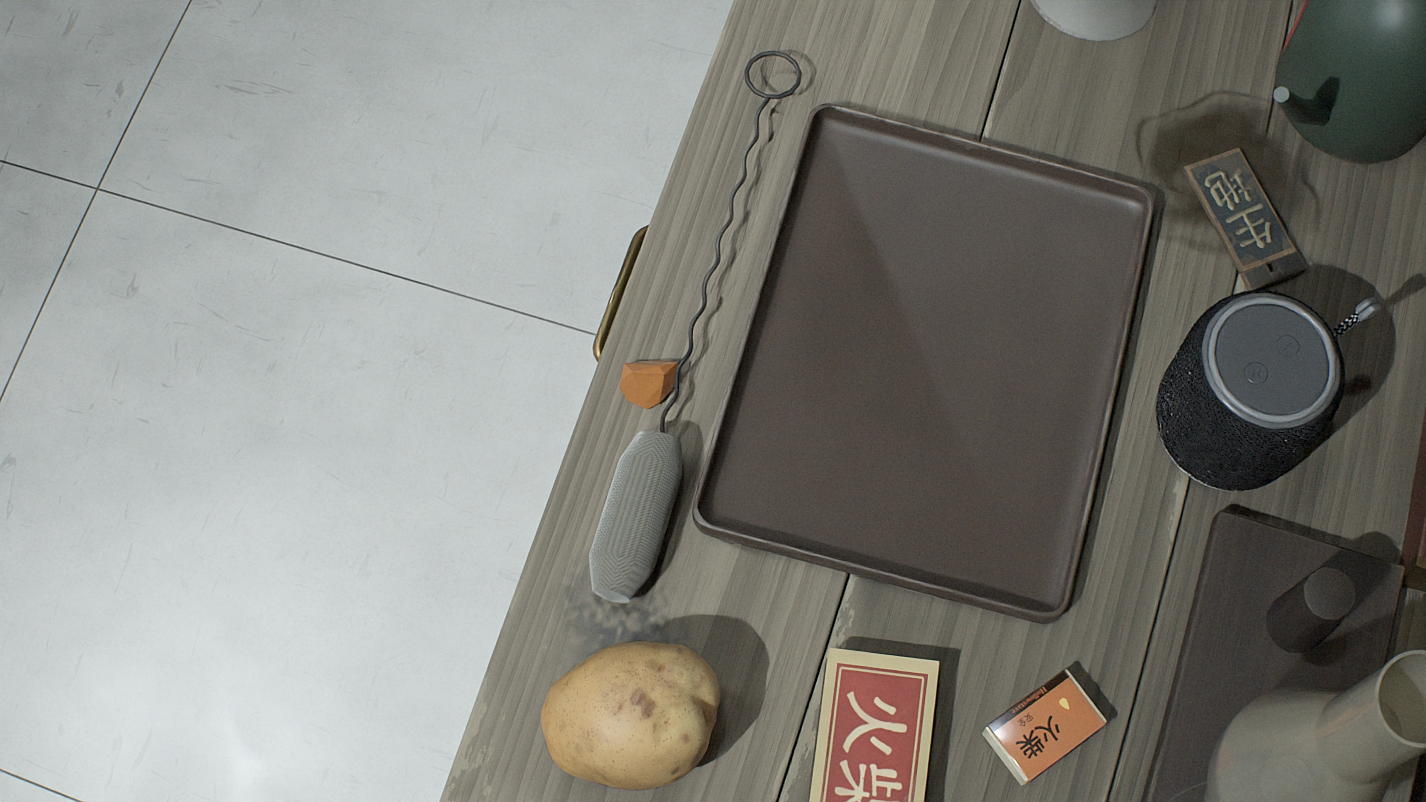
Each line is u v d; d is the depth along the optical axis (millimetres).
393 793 1775
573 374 1920
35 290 1947
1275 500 1038
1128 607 1017
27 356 1921
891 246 1084
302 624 1829
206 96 2027
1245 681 987
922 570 1020
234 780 1776
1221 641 994
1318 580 944
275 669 1814
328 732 1794
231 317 1938
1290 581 1005
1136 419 1053
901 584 1010
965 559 1022
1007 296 1074
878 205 1093
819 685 1001
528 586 1018
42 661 1812
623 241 1970
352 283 1952
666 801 979
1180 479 1042
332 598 1838
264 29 2056
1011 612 1003
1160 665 1006
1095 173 1085
